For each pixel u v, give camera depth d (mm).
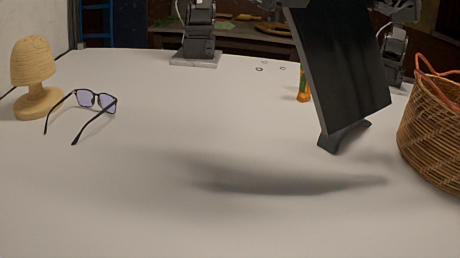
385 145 592
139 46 2633
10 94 654
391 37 806
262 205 421
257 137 577
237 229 378
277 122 635
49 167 431
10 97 638
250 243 358
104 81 753
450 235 357
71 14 927
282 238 369
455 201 431
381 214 410
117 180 433
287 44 1893
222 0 2350
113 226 354
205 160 501
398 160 544
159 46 1966
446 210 411
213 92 737
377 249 349
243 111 664
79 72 805
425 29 2209
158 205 400
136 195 411
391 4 412
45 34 820
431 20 2147
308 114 681
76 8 932
